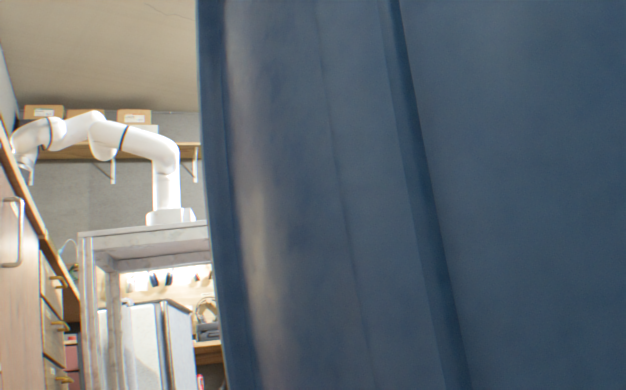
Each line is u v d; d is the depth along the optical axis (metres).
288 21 0.298
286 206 0.284
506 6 0.255
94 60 3.135
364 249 0.234
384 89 0.244
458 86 0.251
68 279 1.654
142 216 3.598
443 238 0.240
